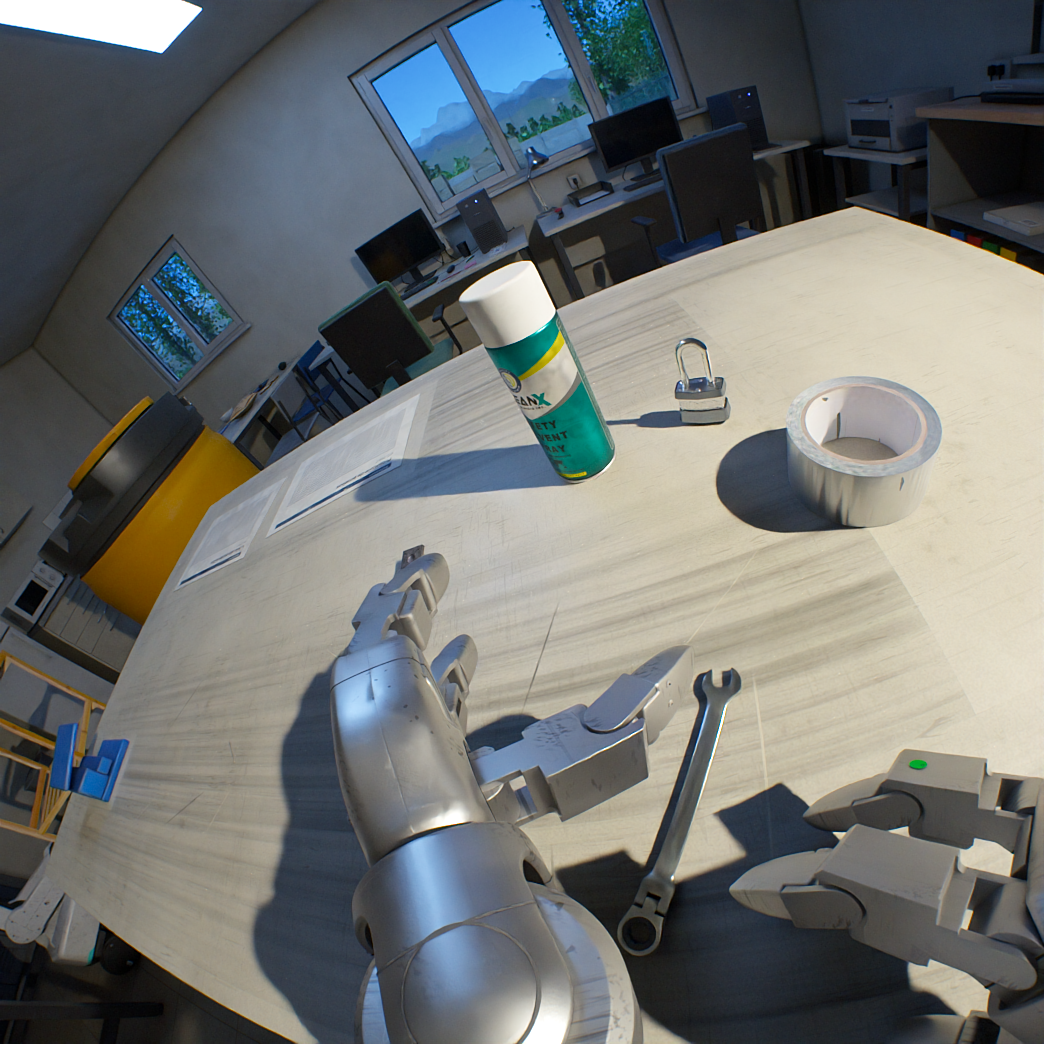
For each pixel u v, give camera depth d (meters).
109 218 2.110
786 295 0.439
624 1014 0.051
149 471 1.267
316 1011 0.179
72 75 0.839
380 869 0.080
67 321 2.598
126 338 2.874
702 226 1.539
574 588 0.318
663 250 1.901
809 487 0.252
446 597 0.372
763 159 2.219
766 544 0.267
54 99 0.871
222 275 2.649
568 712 0.137
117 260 2.358
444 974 0.056
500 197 2.490
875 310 0.355
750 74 1.807
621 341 0.526
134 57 1.000
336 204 2.416
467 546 0.403
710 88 1.909
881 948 0.070
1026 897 0.051
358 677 0.131
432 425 0.608
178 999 0.924
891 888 0.073
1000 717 0.140
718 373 0.400
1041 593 0.156
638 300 0.589
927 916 0.062
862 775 0.162
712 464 0.332
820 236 0.504
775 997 0.118
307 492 0.677
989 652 0.159
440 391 0.680
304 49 1.634
